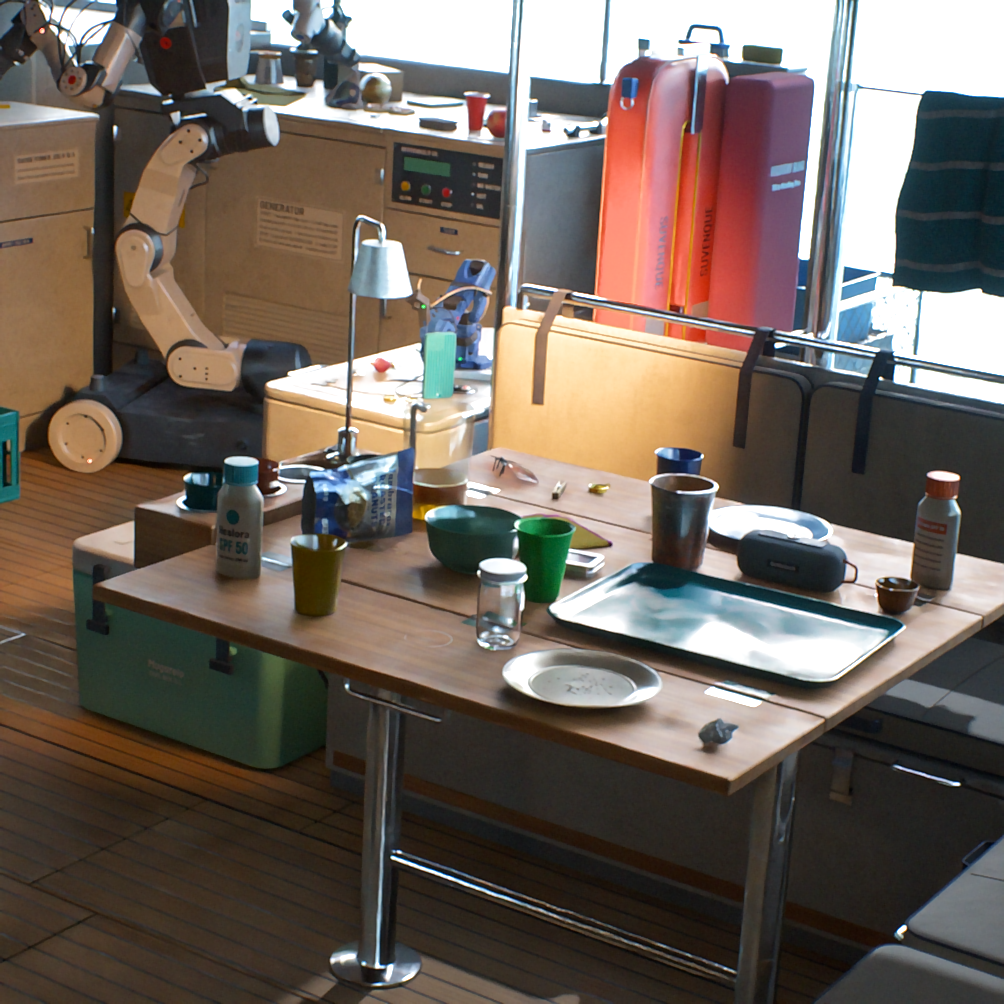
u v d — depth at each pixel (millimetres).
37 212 6193
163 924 3701
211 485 3403
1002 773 3454
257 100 6150
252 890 3836
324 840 4040
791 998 3582
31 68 6539
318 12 6387
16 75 6496
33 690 4644
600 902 3867
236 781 4264
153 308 6237
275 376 6205
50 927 3670
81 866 3887
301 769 4335
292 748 4334
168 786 4225
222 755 4348
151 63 5996
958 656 3771
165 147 6073
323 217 6434
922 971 2714
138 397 6325
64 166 6243
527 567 3084
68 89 5798
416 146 6194
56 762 4302
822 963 3701
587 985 3585
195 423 6128
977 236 3902
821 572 3188
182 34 5943
